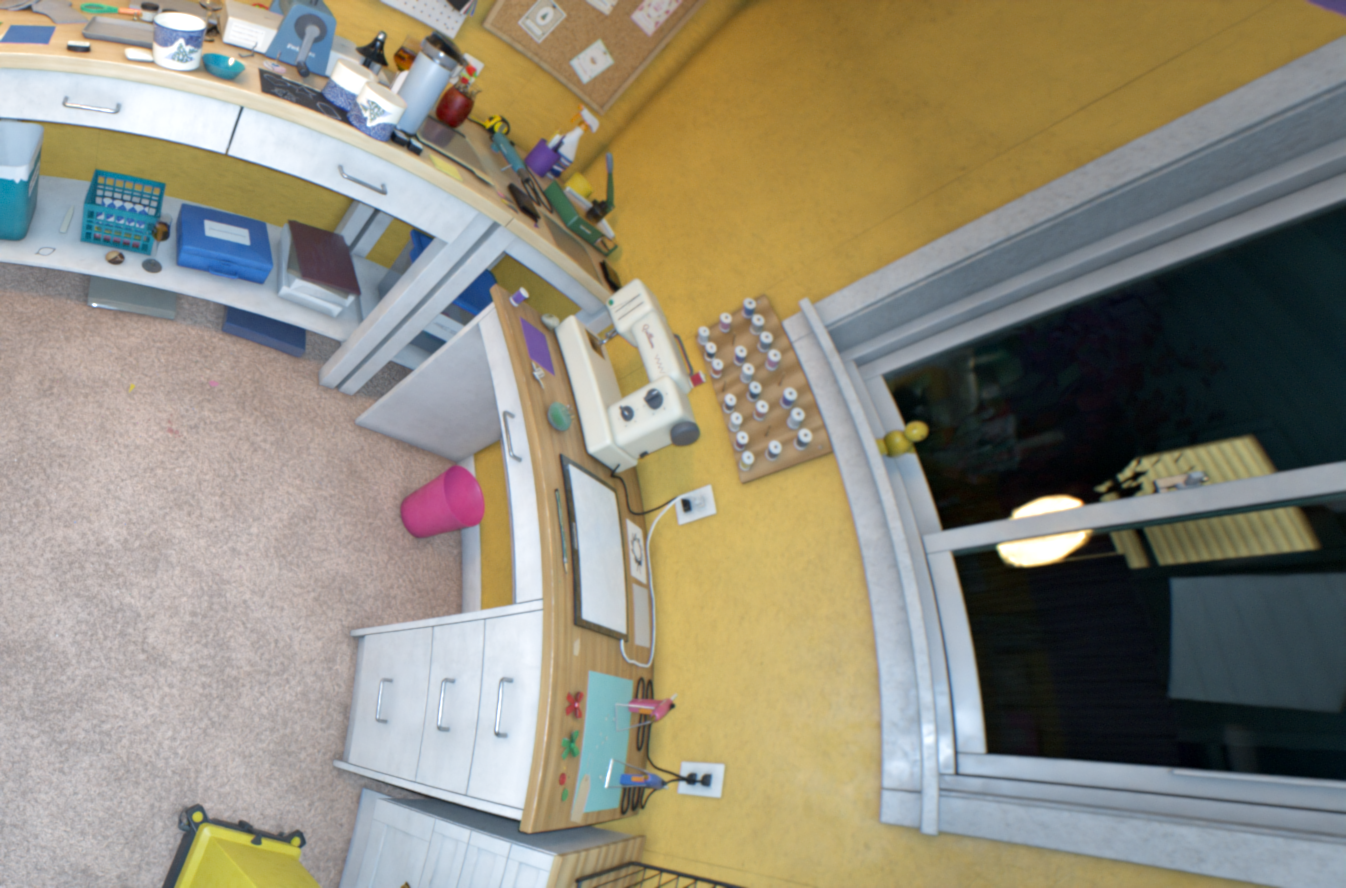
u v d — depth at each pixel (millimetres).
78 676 1296
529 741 602
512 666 690
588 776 531
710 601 427
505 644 720
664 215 389
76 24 650
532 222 592
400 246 1312
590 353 622
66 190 1387
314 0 480
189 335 1499
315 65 619
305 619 1329
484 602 1245
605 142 472
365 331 1176
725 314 297
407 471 1426
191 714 1279
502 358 763
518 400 722
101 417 1435
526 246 657
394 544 1376
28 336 1488
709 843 296
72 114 752
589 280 588
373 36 628
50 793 1238
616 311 517
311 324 1297
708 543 440
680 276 405
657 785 416
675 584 534
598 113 415
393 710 1043
